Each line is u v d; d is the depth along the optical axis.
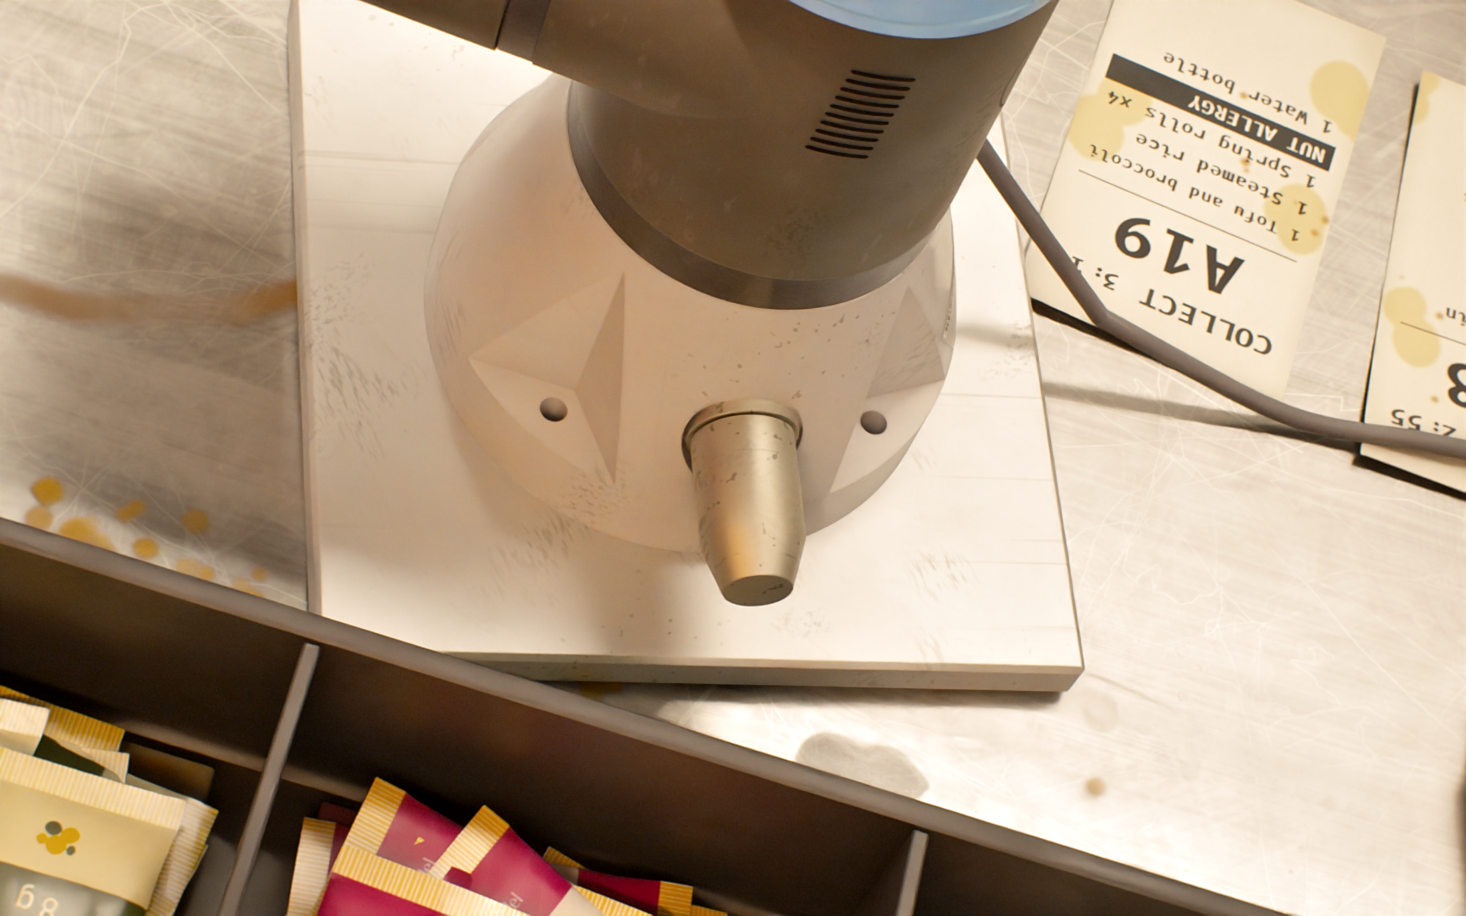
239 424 0.855
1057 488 0.885
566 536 0.844
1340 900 0.864
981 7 0.700
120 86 0.892
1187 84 0.972
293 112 0.891
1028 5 0.708
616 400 0.816
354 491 0.837
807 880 0.801
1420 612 0.909
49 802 0.753
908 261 0.802
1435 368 0.946
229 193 0.885
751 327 0.795
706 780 0.771
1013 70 0.740
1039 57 0.966
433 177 0.884
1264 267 0.949
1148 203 0.950
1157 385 0.923
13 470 0.835
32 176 0.874
